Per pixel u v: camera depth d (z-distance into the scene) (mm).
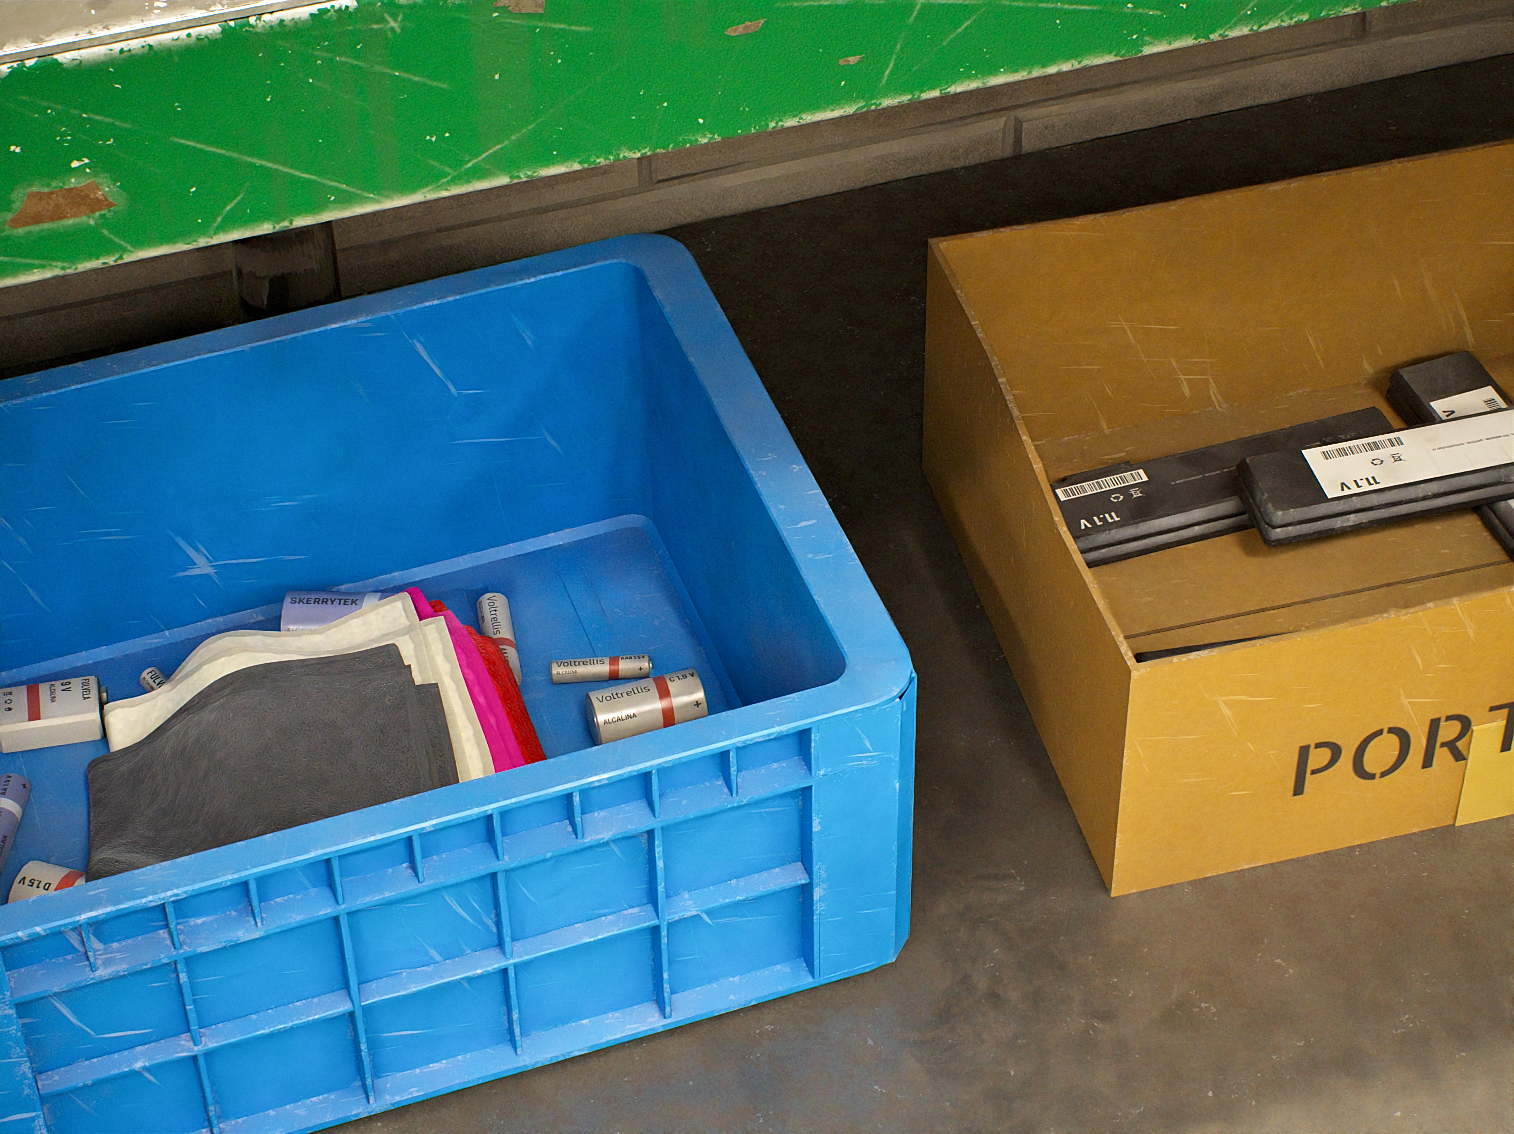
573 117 792
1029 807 1448
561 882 1287
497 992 1318
